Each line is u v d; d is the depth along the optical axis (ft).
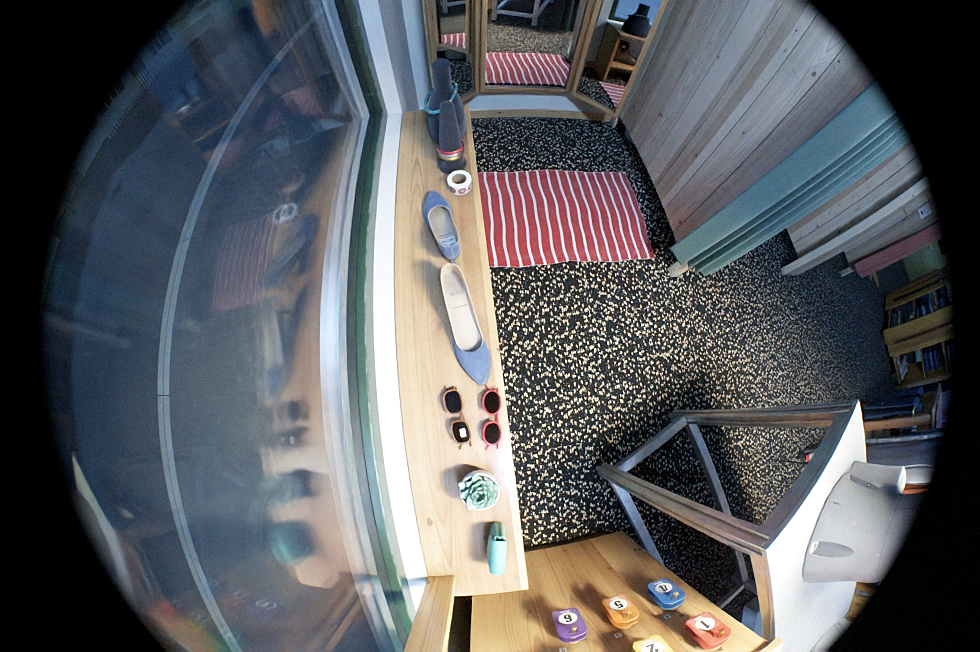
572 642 1.369
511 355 3.791
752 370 3.893
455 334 2.240
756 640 0.672
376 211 2.506
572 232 4.187
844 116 0.686
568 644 1.359
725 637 0.815
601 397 3.722
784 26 0.740
